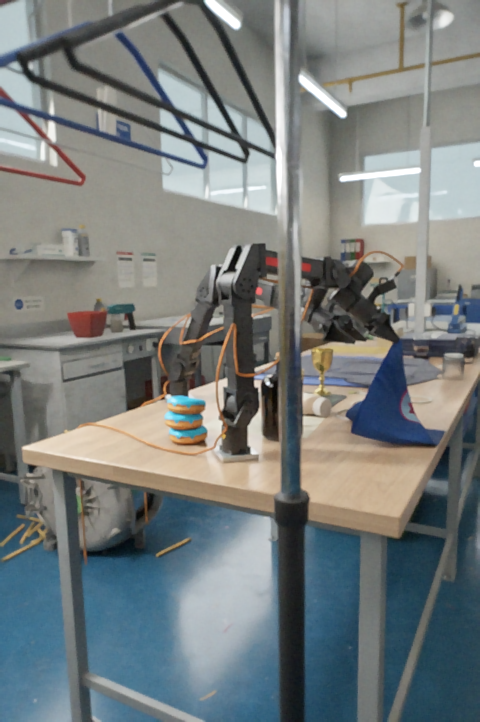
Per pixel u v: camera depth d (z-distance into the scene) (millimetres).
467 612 1972
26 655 1793
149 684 1652
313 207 8448
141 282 4836
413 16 5036
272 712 1535
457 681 1638
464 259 8298
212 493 1067
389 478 1064
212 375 6021
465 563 2308
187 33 5237
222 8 2986
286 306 576
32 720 1525
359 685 1032
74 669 1424
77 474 1325
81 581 1412
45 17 3763
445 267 8443
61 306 4028
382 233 8817
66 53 424
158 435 1395
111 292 4498
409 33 6524
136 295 4785
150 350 3889
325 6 5834
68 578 1382
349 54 6984
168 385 4679
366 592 996
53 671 1716
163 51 4926
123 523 2322
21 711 1558
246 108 6365
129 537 2502
